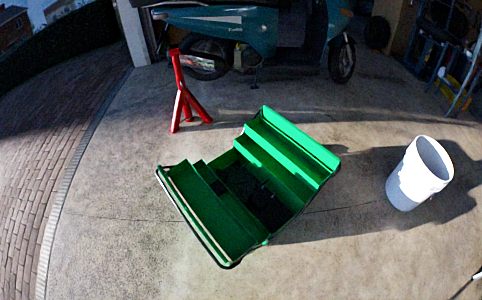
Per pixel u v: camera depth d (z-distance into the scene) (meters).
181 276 0.748
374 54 2.359
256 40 1.268
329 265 0.756
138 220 0.915
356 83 1.727
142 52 1.936
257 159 1.004
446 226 0.749
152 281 0.723
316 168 0.888
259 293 0.701
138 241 0.844
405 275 0.645
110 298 0.639
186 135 1.292
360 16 4.714
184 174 0.886
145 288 0.698
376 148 1.184
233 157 1.122
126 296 0.660
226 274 0.760
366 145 1.203
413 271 0.645
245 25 1.162
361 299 0.624
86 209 0.935
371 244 0.790
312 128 1.310
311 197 0.827
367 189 0.992
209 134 1.291
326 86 1.661
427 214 0.834
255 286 0.722
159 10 1.068
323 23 1.160
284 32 2.686
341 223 0.882
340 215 0.910
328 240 0.834
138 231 0.877
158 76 1.851
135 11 1.549
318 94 1.573
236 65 1.468
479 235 0.607
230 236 0.705
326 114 1.405
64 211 0.911
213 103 1.503
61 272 0.665
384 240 0.791
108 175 1.094
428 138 0.773
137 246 0.827
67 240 0.796
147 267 0.764
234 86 1.651
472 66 0.892
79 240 0.809
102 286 0.670
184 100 1.240
